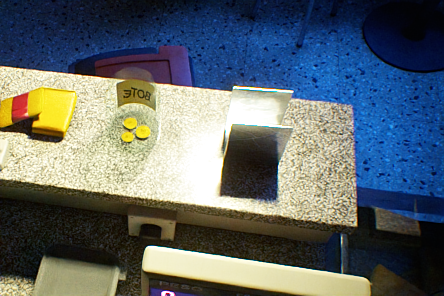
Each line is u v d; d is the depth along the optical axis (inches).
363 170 84.33
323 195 34.63
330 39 97.96
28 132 38.25
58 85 40.23
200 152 36.70
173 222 37.33
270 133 32.86
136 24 102.26
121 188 35.64
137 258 40.49
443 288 41.56
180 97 39.10
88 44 100.36
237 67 95.84
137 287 39.38
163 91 39.45
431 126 87.69
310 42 97.85
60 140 37.78
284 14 101.60
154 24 102.03
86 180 36.07
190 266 23.43
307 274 22.99
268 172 35.67
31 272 40.37
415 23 93.95
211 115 38.18
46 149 37.46
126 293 39.20
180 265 23.47
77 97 39.58
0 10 105.99
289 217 34.02
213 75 95.22
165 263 23.55
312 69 94.75
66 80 40.43
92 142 37.56
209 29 100.68
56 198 42.00
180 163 36.35
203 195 35.07
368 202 42.66
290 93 33.52
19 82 40.57
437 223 42.64
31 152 37.40
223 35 99.76
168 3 104.59
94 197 36.32
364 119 89.02
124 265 40.27
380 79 92.92
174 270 23.37
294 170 35.64
